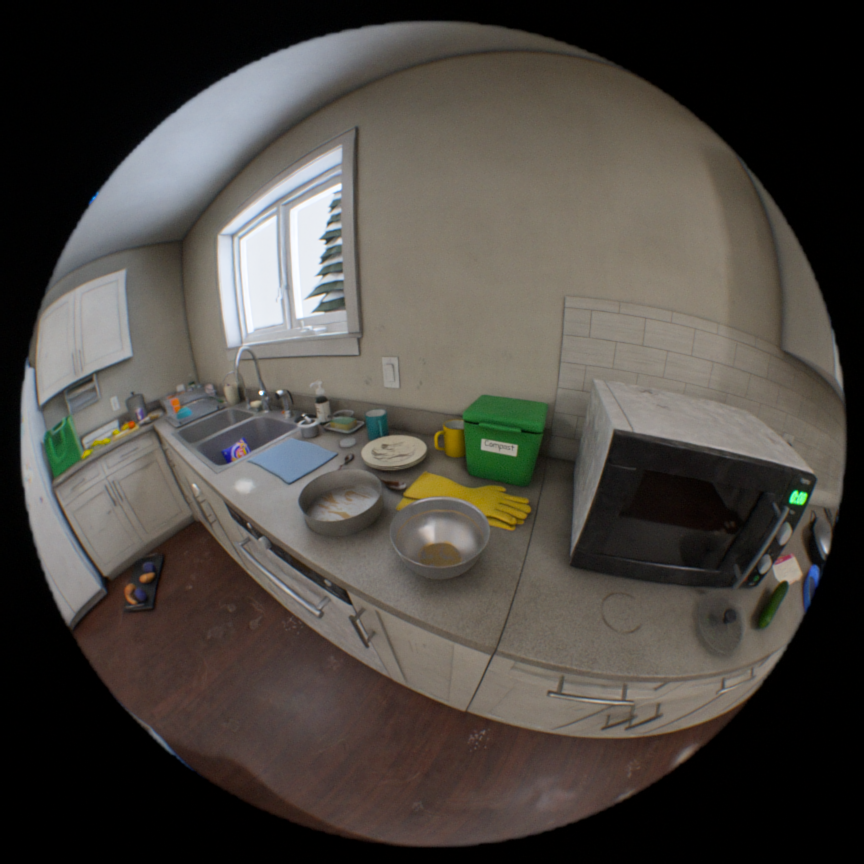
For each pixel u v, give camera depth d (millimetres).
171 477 1444
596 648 276
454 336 792
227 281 1292
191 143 363
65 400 716
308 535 521
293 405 1284
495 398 730
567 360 665
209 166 646
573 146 392
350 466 783
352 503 622
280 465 779
